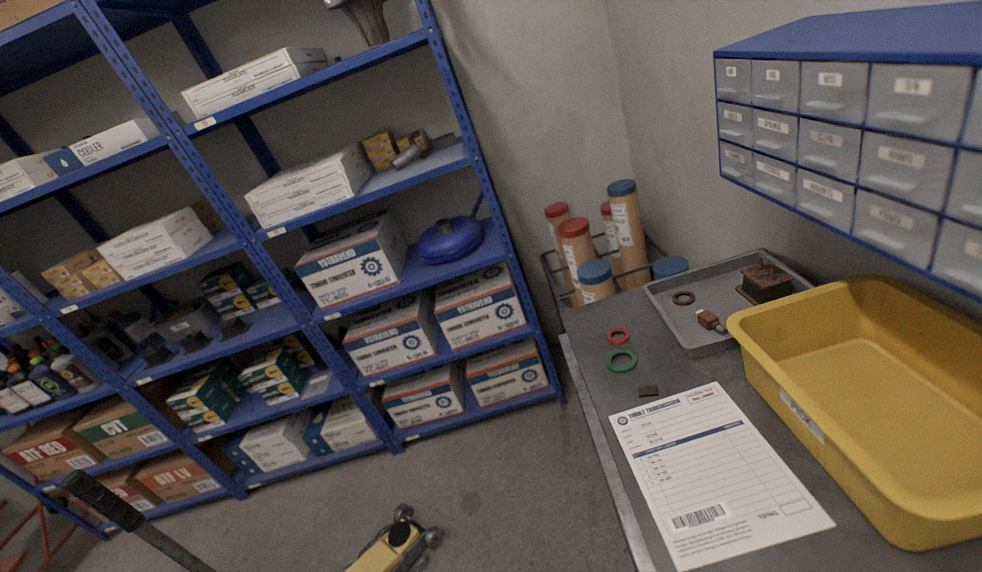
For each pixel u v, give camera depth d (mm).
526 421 2067
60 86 1631
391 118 1788
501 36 1668
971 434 578
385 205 1976
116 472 2247
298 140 1802
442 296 1895
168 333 1985
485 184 1490
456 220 1829
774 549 547
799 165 624
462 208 2014
